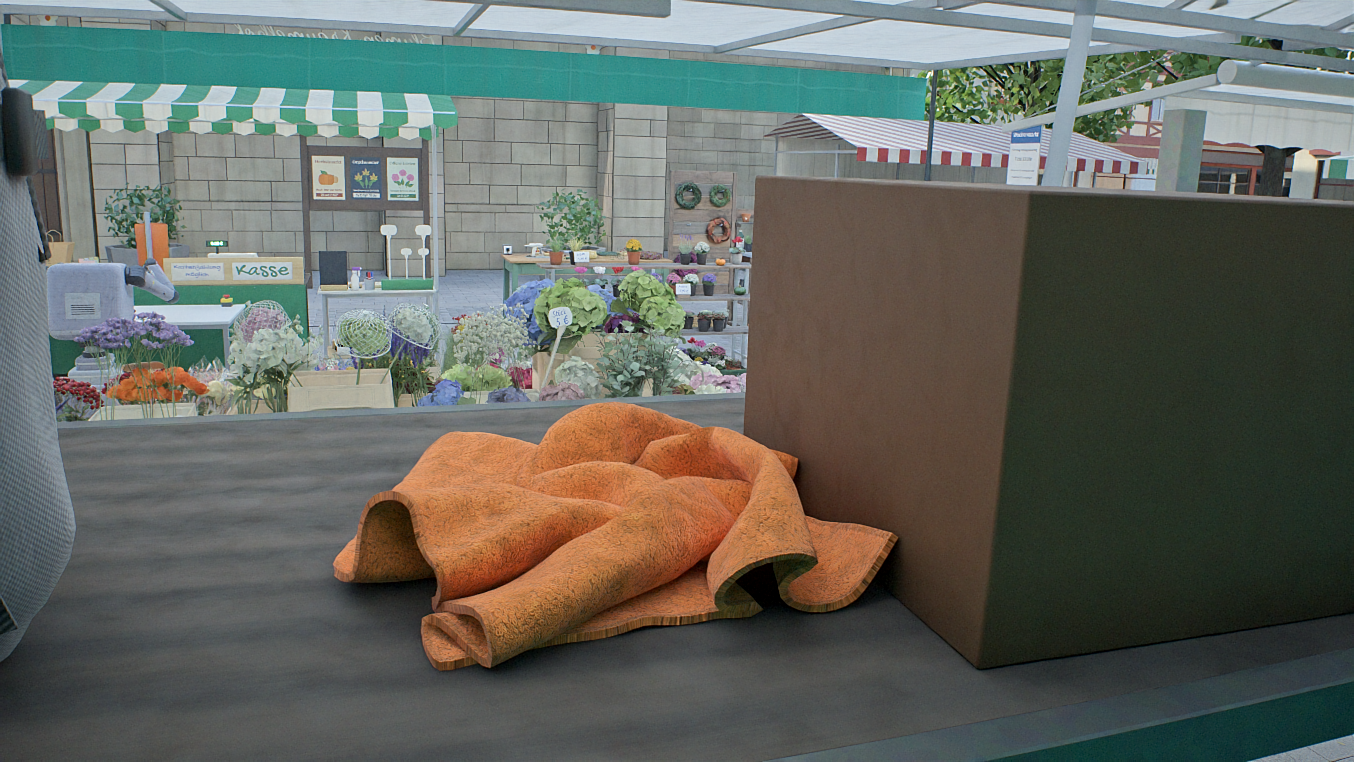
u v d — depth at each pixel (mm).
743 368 8537
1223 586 433
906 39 4145
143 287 5829
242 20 4251
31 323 359
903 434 459
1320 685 394
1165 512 413
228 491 588
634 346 2693
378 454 674
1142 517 410
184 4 3917
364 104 6925
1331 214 404
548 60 4739
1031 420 383
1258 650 426
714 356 8609
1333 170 10035
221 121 8121
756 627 438
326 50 4417
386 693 372
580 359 2738
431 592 461
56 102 6162
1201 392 405
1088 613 414
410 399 2927
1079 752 355
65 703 353
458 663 392
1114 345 386
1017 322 372
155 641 403
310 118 6670
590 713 364
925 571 443
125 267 5754
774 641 425
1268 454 424
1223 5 3235
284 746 335
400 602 450
